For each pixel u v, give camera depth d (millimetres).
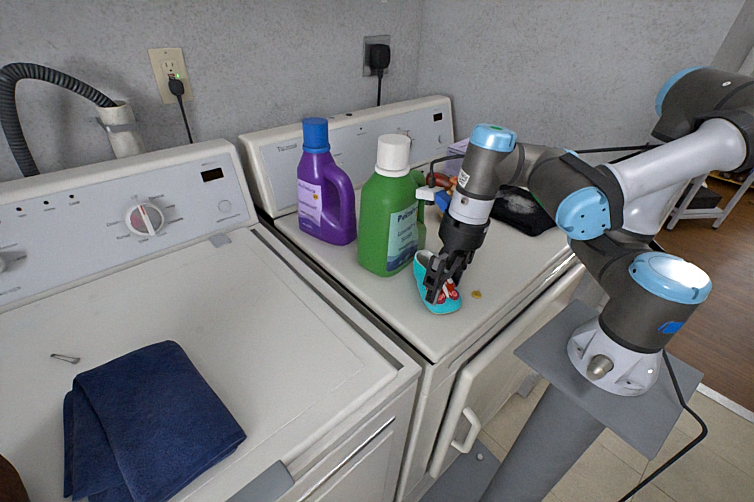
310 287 681
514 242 816
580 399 543
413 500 1032
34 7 626
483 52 1096
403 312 627
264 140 816
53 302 602
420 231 724
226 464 408
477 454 1292
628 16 812
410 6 1156
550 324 665
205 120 903
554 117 1011
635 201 530
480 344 697
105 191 647
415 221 682
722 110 402
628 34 823
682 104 459
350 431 469
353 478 561
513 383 1065
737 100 397
